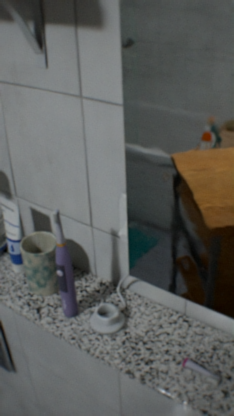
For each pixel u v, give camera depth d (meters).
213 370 0.719
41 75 0.764
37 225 0.979
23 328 0.885
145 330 0.801
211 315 0.791
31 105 0.814
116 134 0.727
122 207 0.765
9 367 1.001
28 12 0.713
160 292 0.843
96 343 0.781
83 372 0.824
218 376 0.697
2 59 0.803
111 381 0.779
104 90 0.699
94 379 0.812
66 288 0.792
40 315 0.841
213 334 0.784
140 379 0.713
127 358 0.750
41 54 0.734
